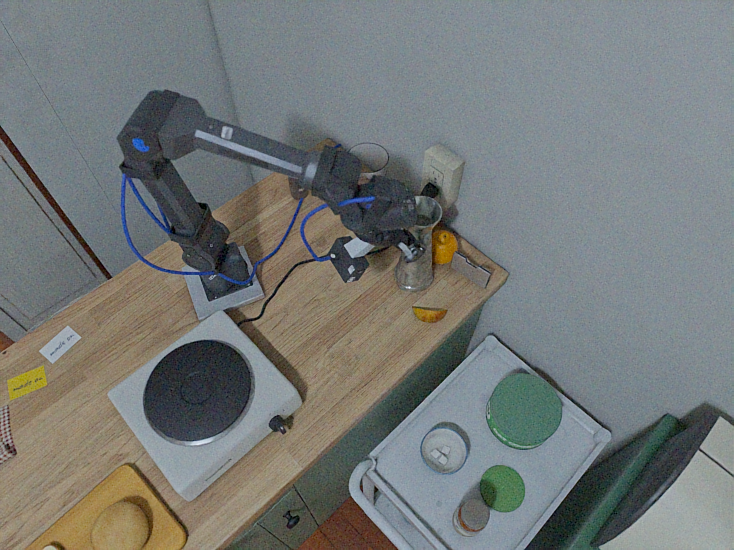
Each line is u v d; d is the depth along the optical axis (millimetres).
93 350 999
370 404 942
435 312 1016
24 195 1525
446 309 1040
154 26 1302
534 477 1098
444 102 934
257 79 1422
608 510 886
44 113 1238
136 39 1289
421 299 1060
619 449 1192
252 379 904
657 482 784
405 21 883
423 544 1514
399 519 1552
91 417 927
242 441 857
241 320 995
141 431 857
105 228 1586
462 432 1152
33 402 941
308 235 1149
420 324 1029
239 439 853
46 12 1105
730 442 771
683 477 755
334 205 751
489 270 1098
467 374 1226
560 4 661
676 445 846
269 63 1319
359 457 1323
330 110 1239
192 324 1030
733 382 821
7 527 825
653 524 760
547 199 890
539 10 688
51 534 808
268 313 1043
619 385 1050
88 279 1906
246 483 866
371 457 1094
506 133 869
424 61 908
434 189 1031
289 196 1211
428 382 1355
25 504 845
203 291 1053
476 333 1372
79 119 1312
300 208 1191
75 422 921
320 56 1134
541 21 696
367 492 1285
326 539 1635
